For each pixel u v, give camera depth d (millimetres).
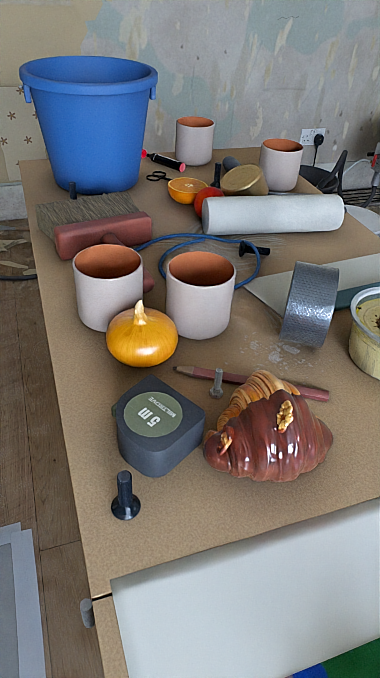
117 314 546
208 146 983
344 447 459
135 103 779
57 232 666
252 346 567
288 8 2148
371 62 2434
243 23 2128
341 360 557
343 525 397
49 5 1864
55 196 854
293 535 388
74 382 505
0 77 1964
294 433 381
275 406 390
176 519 393
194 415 430
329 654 323
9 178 2227
